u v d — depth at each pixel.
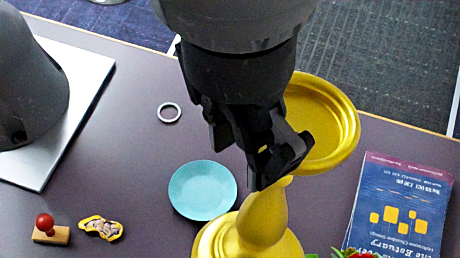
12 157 1.115
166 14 0.348
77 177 1.113
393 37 2.469
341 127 0.544
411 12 2.541
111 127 1.170
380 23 2.507
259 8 0.316
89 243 1.049
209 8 0.317
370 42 2.453
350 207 1.095
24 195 1.093
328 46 2.438
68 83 1.193
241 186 1.112
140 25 2.478
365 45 2.445
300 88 0.563
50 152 1.123
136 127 1.171
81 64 1.228
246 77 0.379
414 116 2.275
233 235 0.697
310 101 0.560
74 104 1.178
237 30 0.328
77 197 1.093
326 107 0.558
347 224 1.078
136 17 2.500
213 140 0.519
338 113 0.549
